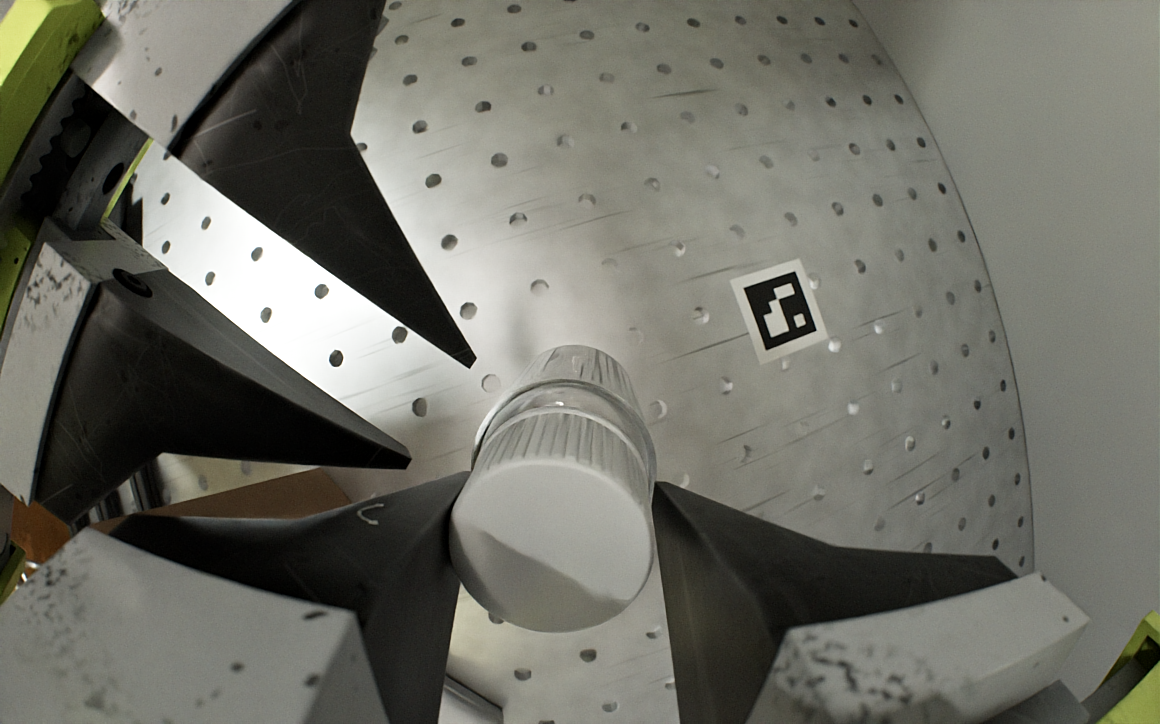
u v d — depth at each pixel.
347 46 0.051
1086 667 0.266
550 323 0.335
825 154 0.368
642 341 0.341
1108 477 0.264
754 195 0.357
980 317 0.377
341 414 0.079
